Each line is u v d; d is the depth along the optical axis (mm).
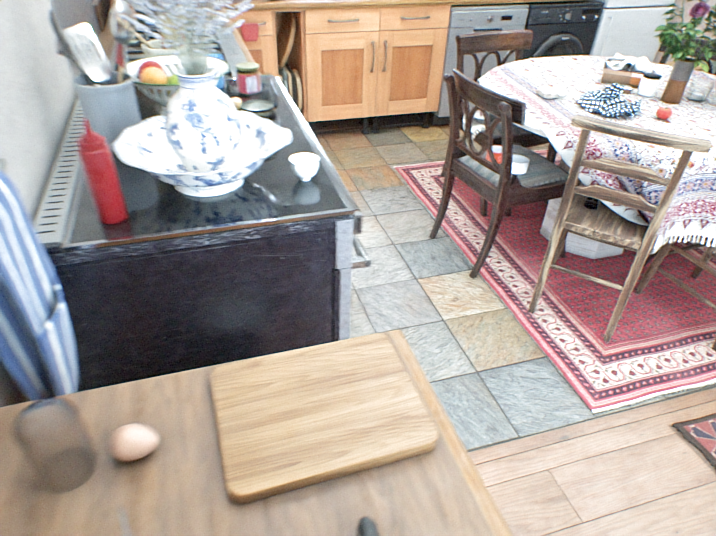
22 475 632
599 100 2257
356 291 2388
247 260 1120
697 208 1942
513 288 2425
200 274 1105
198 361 1245
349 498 617
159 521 590
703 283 2492
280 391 719
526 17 3673
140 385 747
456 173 2522
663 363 2062
